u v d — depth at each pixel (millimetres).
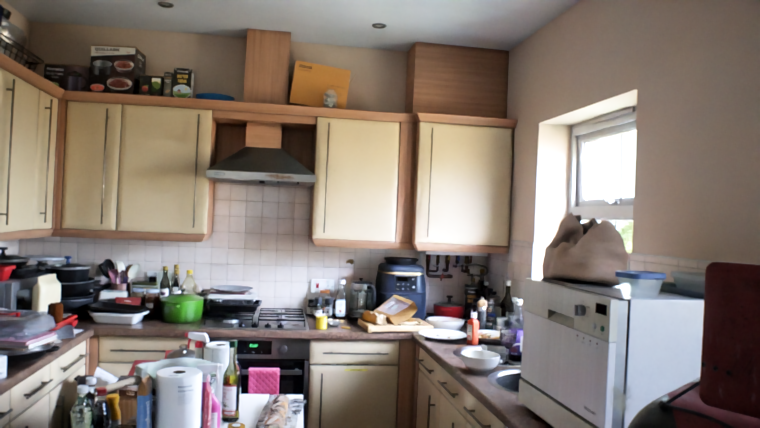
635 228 2363
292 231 3799
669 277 2127
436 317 3581
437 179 3553
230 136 3735
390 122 3592
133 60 3389
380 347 3313
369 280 3882
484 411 2227
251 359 3206
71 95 3272
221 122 3612
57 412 2616
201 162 3404
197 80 3708
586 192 3262
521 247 3457
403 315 3452
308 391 3254
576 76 2899
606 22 2638
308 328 3284
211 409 2053
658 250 2210
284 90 3601
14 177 2704
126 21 3501
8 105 2593
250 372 3122
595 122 3040
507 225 3628
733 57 1861
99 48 3374
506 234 3626
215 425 2059
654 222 2242
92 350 3060
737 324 626
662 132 2215
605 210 2941
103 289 3518
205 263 3712
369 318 3398
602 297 1569
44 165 3086
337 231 3534
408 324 3352
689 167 2056
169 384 1887
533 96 3397
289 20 3393
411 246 3626
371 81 3891
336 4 3106
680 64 2122
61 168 3277
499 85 3786
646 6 2339
